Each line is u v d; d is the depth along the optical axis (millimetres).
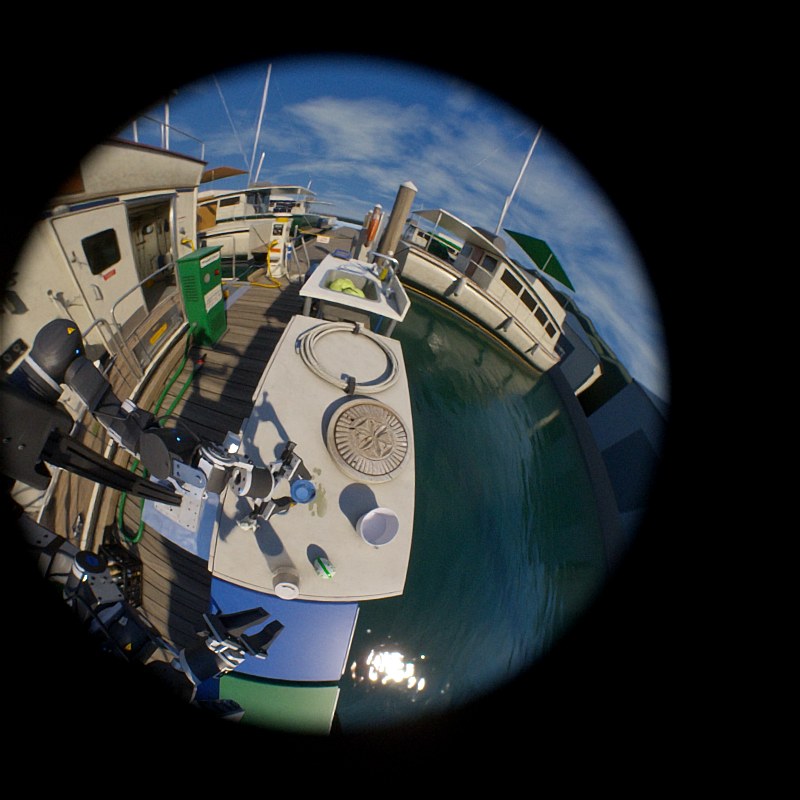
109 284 730
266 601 264
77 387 84
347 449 473
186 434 239
